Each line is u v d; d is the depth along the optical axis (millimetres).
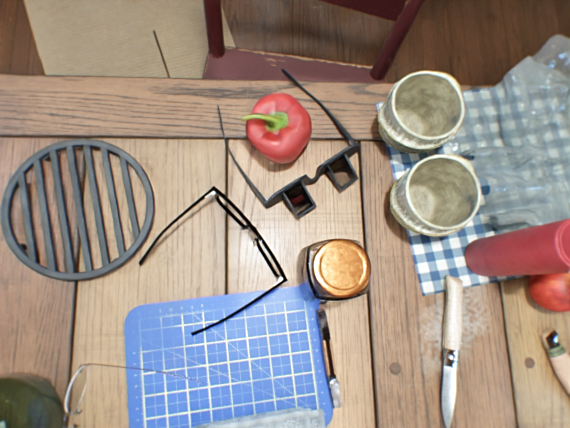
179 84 514
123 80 508
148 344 450
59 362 440
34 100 493
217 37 800
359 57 1403
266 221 491
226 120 511
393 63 1411
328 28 1414
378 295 487
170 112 506
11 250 458
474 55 1448
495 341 490
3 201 450
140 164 491
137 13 1349
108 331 451
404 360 475
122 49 1319
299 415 435
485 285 502
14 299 448
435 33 1450
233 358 455
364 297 485
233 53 863
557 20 1509
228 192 494
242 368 454
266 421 431
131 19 1342
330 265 383
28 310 447
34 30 1304
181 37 1346
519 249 400
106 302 457
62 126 490
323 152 515
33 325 445
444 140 462
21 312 446
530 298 504
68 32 1313
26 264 439
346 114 528
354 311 480
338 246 389
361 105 532
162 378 444
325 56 1392
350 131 524
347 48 1406
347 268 384
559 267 361
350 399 461
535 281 476
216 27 774
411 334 482
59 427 428
